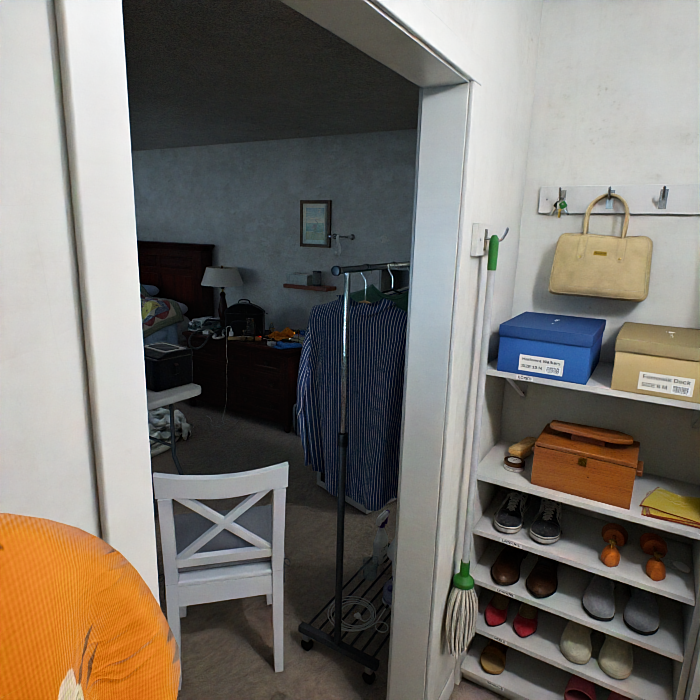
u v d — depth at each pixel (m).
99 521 0.536
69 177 0.460
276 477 1.715
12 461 0.452
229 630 2.181
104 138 0.469
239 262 5.047
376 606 2.347
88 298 0.478
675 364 1.386
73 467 0.502
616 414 1.809
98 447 0.511
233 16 1.914
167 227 5.489
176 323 5.053
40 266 0.449
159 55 2.382
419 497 1.520
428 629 1.589
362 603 2.214
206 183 5.088
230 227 5.027
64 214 0.461
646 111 1.609
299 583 2.484
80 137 0.450
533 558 1.965
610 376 1.618
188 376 3.082
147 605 0.280
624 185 1.659
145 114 3.676
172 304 5.020
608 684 1.653
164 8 1.862
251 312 4.508
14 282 0.433
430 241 1.362
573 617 1.674
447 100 1.274
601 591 1.706
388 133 4.011
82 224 0.463
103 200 0.477
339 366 1.879
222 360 4.545
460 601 1.677
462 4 1.145
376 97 3.013
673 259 1.641
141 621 0.274
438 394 1.429
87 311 0.481
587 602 1.685
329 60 2.379
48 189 0.446
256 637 2.149
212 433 4.247
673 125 1.580
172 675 0.285
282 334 4.582
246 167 4.794
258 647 2.098
